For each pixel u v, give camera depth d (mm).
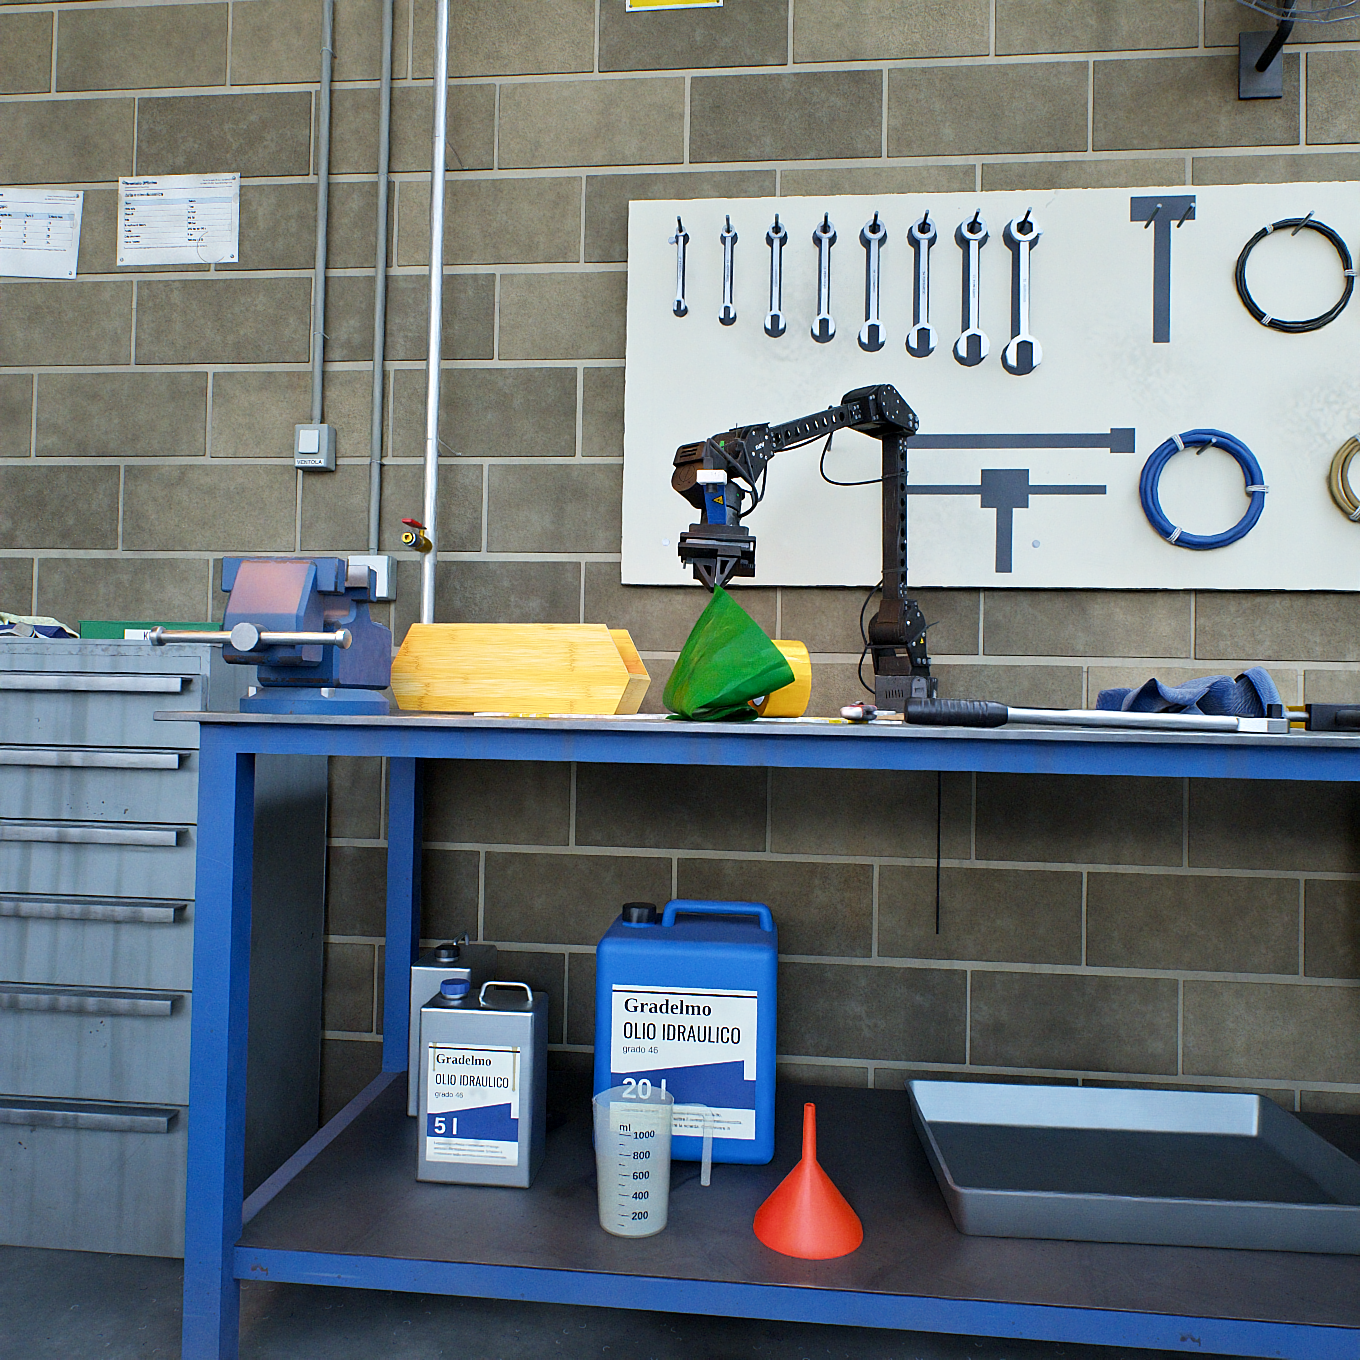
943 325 2018
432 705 1530
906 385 2022
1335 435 1944
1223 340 1967
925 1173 1590
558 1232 1392
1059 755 1232
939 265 2022
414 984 1764
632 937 1638
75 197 2230
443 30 2035
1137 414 1979
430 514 2013
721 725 1231
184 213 2205
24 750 1640
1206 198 1976
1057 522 1989
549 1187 1520
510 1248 1349
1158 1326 1234
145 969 1648
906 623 1801
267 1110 1889
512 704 1501
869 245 2035
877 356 2029
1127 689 1488
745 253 2059
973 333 1973
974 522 2004
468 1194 1494
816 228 2016
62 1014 1660
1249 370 1961
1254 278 1964
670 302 2071
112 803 1660
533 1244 1360
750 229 2059
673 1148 1602
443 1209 1449
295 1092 2000
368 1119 1752
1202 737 1179
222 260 2194
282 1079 1945
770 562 2039
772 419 2046
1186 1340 1231
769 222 2056
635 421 2072
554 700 1486
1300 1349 1219
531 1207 1459
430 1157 1521
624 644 1580
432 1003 1542
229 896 1326
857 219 2039
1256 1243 1377
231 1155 1336
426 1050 1527
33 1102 1652
